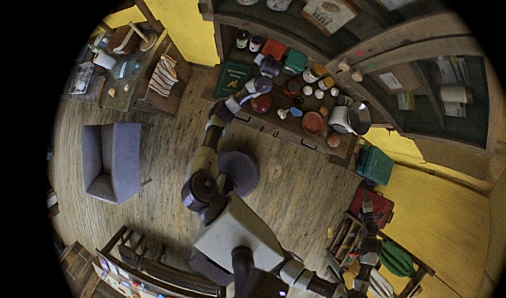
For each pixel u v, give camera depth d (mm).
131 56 367
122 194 768
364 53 257
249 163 1461
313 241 2319
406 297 979
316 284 477
